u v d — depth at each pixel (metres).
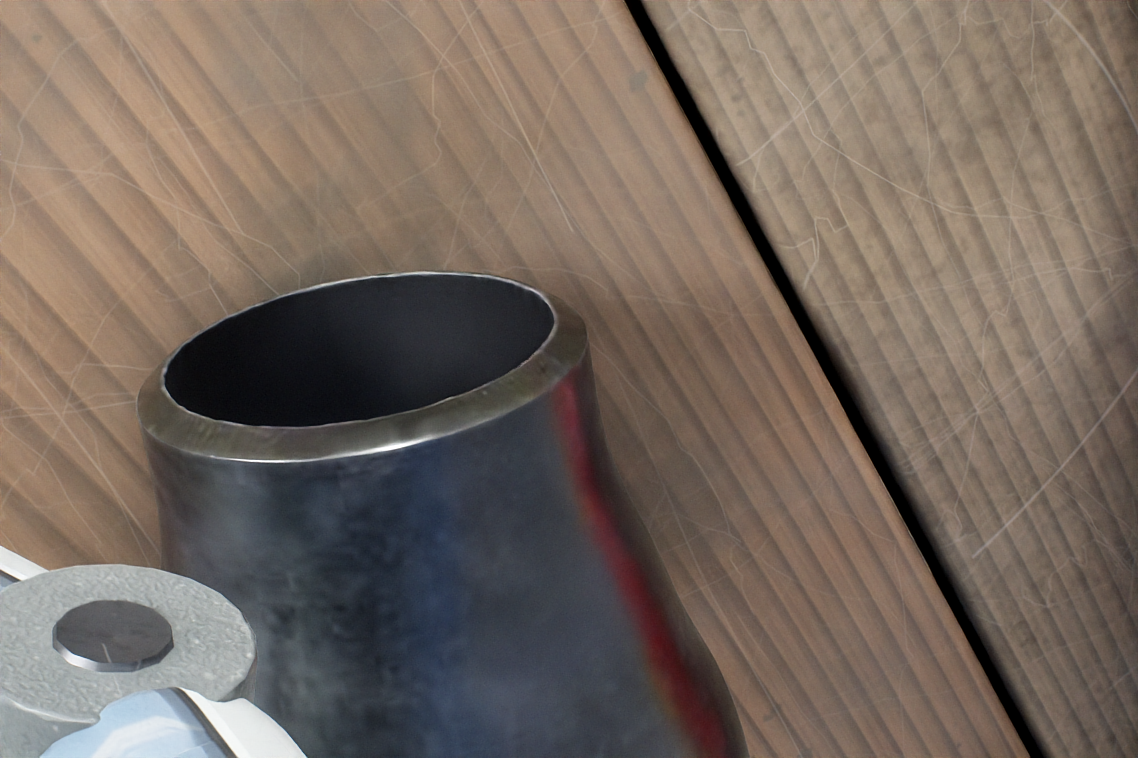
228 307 0.318
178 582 0.131
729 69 0.325
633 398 0.351
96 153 0.298
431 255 0.325
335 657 0.275
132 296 0.312
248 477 0.271
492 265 0.329
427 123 0.313
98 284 0.309
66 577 0.130
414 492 0.270
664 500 0.364
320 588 0.274
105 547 0.332
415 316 0.319
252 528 0.274
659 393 0.352
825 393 0.364
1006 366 0.374
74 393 0.317
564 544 0.283
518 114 0.317
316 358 0.320
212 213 0.309
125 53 0.292
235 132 0.304
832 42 0.328
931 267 0.357
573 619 0.283
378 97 0.308
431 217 0.321
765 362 0.356
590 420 0.289
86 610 0.127
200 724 0.118
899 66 0.335
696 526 0.370
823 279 0.351
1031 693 0.420
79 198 0.301
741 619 0.385
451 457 0.270
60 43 0.289
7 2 0.283
